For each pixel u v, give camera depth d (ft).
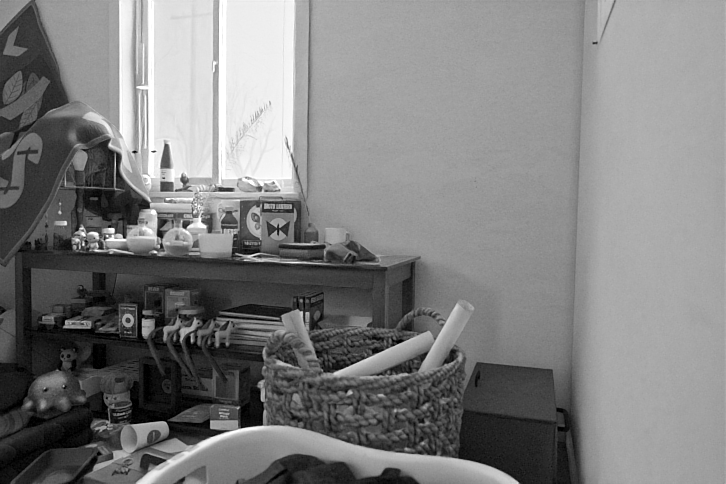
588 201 4.819
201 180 7.958
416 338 4.751
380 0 6.735
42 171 6.512
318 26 6.999
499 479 3.123
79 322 6.649
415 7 6.605
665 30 1.982
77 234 6.539
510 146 6.328
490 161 6.404
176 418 6.185
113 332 6.511
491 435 4.702
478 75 6.408
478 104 6.420
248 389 6.885
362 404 3.666
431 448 3.918
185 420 6.111
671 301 1.767
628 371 2.521
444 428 4.086
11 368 6.255
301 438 3.692
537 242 6.277
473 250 6.505
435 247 6.644
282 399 3.986
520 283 6.353
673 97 1.829
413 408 3.791
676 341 1.689
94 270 6.429
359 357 5.261
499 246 6.410
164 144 7.849
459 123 6.497
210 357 5.969
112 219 7.469
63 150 6.418
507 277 6.395
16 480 4.681
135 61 8.220
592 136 4.643
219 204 7.127
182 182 7.761
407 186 6.722
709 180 1.413
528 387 5.416
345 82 6.916
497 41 6.327
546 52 6.167
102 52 8.059
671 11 1.898
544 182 6.228
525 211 6.304
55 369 7.349
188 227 6.706
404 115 6.698
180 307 6.612
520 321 6.369
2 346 6.849
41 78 8.120
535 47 6.201
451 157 6.542
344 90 6.924
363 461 3.416
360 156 6.893
